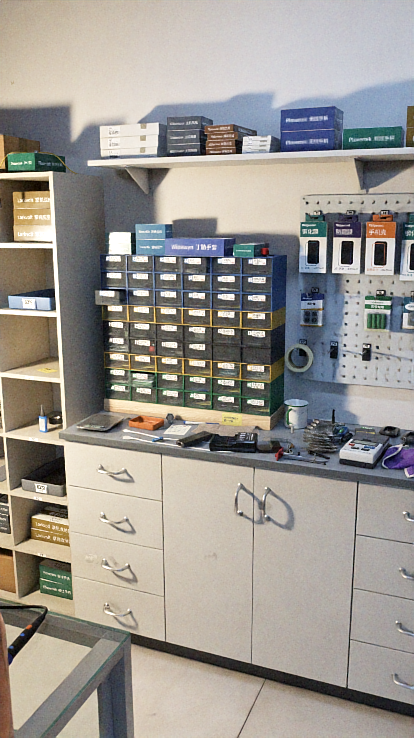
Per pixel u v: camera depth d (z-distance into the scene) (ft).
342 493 6.602
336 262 7.421
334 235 7.360
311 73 7.297
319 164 7.474
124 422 8.054
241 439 7.026
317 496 6.711
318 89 7.305
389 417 7.786
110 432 7.682
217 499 7.162
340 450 6.638
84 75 8.330
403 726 6.909
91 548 7.973
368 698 7.199
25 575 9.274
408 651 6.693
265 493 6.830
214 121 7.825
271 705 7.228
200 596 7.518
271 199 7.767
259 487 6.939
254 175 7.782
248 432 7.613
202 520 7.291
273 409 7.822
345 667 7.007
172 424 7.967
